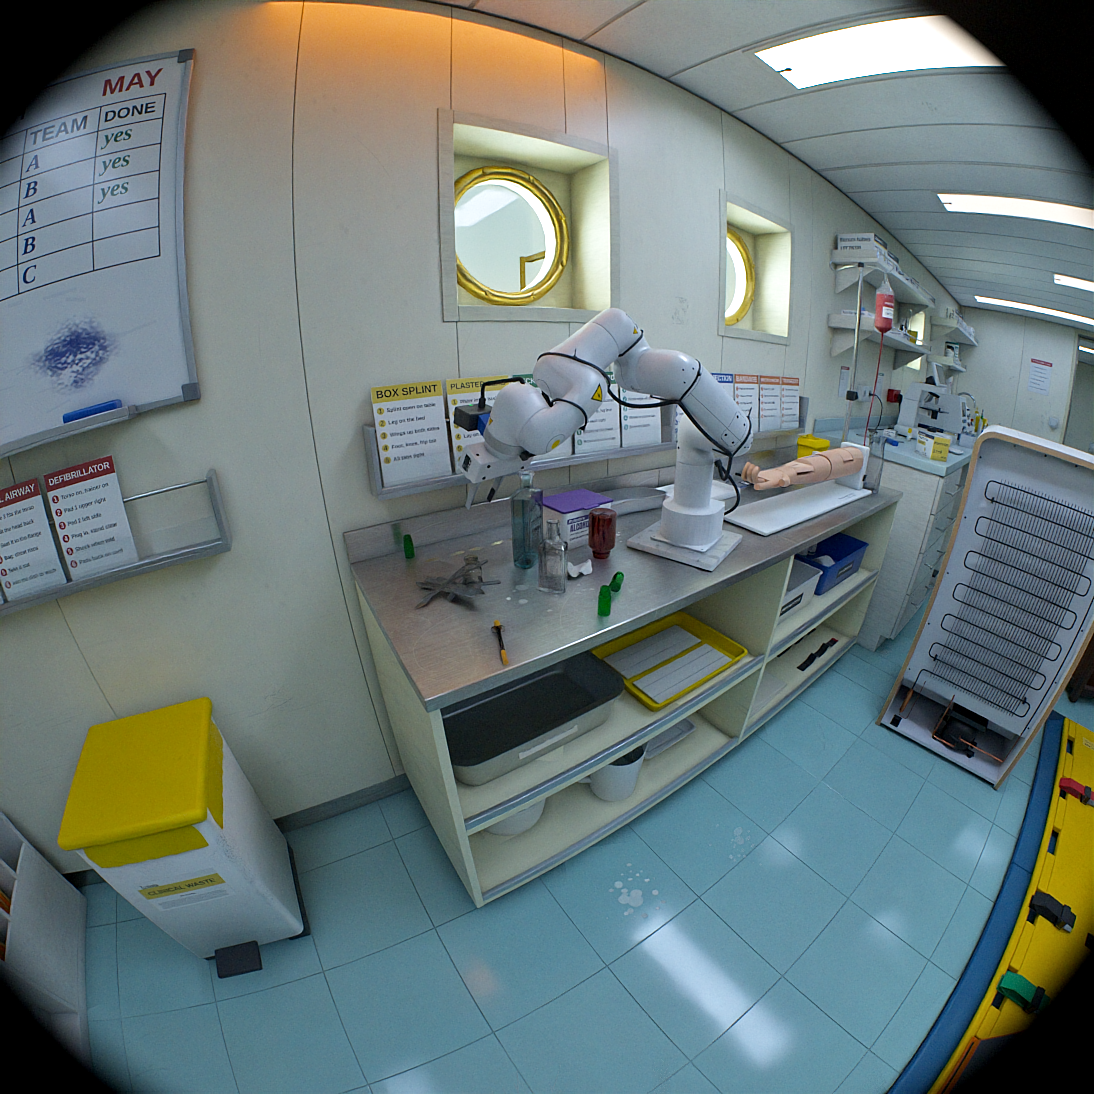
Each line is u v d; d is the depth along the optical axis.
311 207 0.647
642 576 0.864
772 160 1.145
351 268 0.734
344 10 0.465
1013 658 0.965
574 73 0.746
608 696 0.919
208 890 0.630
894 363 2.149
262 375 0.727
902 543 1.570
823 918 0.818
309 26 0.456
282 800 1.060
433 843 1.115
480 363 0.948
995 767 1.058
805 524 1.104
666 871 1.018
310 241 0.674
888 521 1.475
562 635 0.696
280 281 0.677
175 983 0.621
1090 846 0.603
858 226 1.542
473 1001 0.728
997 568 0.980
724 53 0.682
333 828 1.134
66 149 0.334
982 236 1.295
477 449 0.738
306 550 0.893
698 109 0.937
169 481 0.696
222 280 0.621
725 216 1.131
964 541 1.058
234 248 0.608
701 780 1.284
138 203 0.467
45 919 0.519
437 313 0.857
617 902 0.950
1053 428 2.411
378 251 0.746
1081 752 0.912
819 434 1.783
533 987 0.761
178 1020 0.538
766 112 0.931
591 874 1.028
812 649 1.673
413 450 0.905
